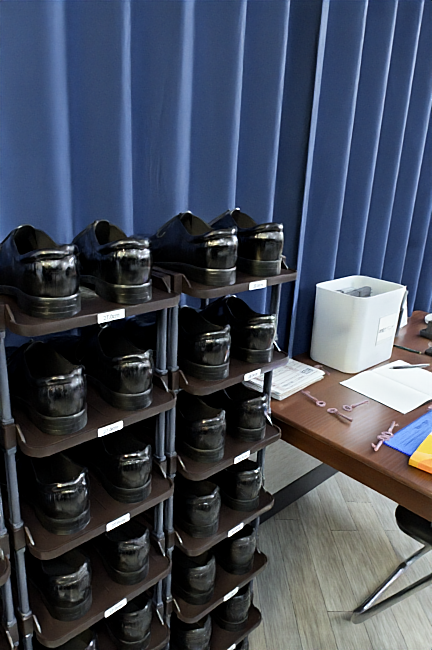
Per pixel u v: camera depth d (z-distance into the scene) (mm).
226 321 1087
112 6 951
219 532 1107
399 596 1375
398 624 1581
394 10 1521
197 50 1157
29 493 869
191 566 1211
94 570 993
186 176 1196
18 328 667
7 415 739
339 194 1588
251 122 1316
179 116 1116
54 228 990
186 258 933
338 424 1289
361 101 1605
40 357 897
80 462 991
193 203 1279
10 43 873
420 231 2059
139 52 1074
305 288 1696
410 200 1912
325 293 1582
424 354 1772
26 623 865
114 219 1089
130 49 1049
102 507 892
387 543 1909
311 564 1794
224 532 1102
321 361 1647
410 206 1919
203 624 1188
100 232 869
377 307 1555
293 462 2033
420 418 1338
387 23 1530
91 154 1052
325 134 1537
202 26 1145
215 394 1164
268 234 968
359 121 1624
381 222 1831
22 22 865
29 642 885
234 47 1158
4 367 715
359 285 1776
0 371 715
